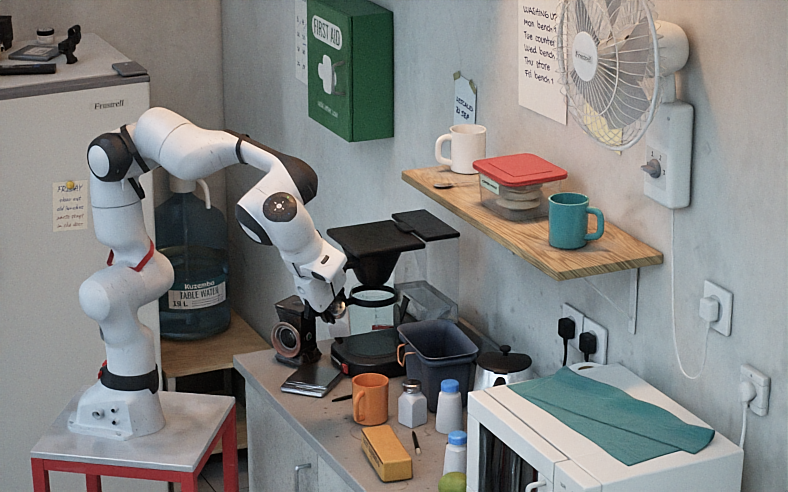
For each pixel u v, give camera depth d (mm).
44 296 5221
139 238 4141
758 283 3381
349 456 3980
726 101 3393
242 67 5747
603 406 3570
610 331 3907
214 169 3928
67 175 5142
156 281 4200
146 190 5254
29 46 5427
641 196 3718
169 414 4361
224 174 6035
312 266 3800
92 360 5342
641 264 3654
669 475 3332
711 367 3566
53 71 5162
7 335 5209
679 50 3433
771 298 3349
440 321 4321
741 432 3499
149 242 4182
